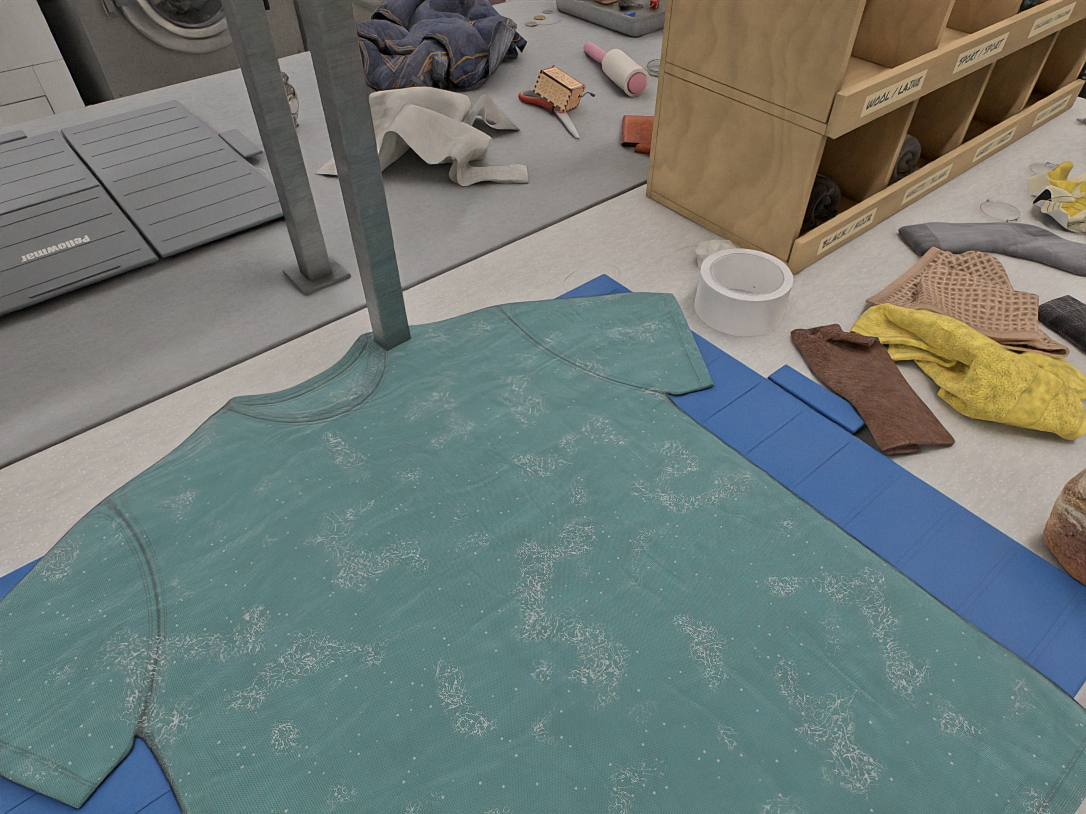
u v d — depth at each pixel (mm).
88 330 793
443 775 451
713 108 842
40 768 453
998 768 451
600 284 830
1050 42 1028
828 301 830
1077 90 1178
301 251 820
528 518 590
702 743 464
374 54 1210
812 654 507
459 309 819
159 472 627
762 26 747
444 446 646
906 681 493
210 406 709
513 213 969
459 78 1246
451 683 492
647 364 725
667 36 846
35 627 521
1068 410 667
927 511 601
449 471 626
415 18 1357
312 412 677
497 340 750
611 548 570
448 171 1053
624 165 1067
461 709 480
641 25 1439
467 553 567
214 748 463
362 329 794
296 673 498
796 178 799
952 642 515
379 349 748
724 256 808
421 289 847
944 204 986
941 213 969
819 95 733
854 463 638
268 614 529
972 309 786
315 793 443
